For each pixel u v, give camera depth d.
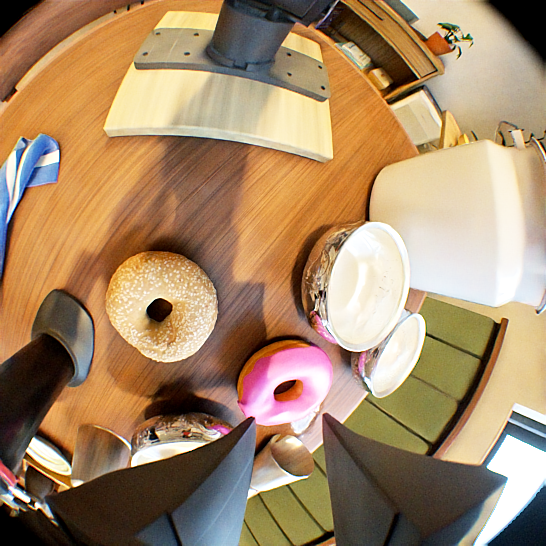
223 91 0.124
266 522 0.329
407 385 0.456
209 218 0.154
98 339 0.130
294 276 0.186
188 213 0.147
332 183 0.190
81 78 0.078
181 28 0.084
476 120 0.442
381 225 0.145
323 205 0.189
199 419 0.135
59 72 0.059
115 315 0.115
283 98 0.143
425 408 0.365
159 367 0.152
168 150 0.133
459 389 0.320
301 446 0.209
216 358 0.170
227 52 0.097
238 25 0.067
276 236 0.175
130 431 0.144
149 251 0.130
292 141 0.152
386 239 0.177
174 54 0.093
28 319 0.098
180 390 0.161
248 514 0.382
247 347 0.179
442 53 0.241
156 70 0.099
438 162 0.119
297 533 0.251
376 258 0.201
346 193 0.197
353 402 0.256
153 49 0.084
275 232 0.174
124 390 0.141
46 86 0.058
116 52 0.084
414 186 0.143
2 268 0.080
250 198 0.163
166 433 0.113
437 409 0.335
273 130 0.145
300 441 0.214
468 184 0.090
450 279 0.131
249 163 0.158
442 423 0.296
